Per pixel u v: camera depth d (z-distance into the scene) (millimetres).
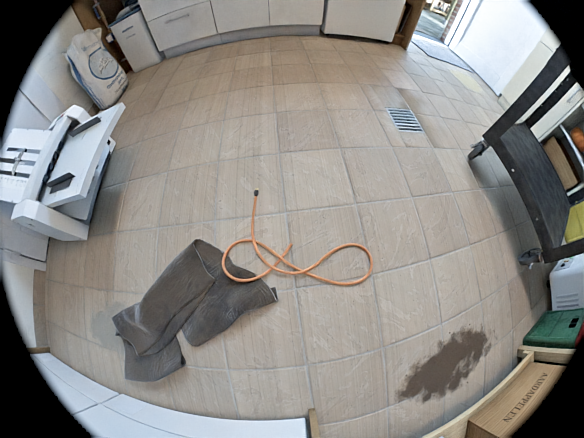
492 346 354
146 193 526
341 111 678
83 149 330
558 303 300
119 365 306
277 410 319
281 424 278
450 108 772
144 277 427
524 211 558
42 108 297
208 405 307
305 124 642
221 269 440
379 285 451
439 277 457
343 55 888
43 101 290
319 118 657
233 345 384
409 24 868
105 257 434
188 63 862
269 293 423
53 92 340
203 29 783
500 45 718
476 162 635
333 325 413
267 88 725
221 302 411
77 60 355
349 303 434
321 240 492
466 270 462
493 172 626
